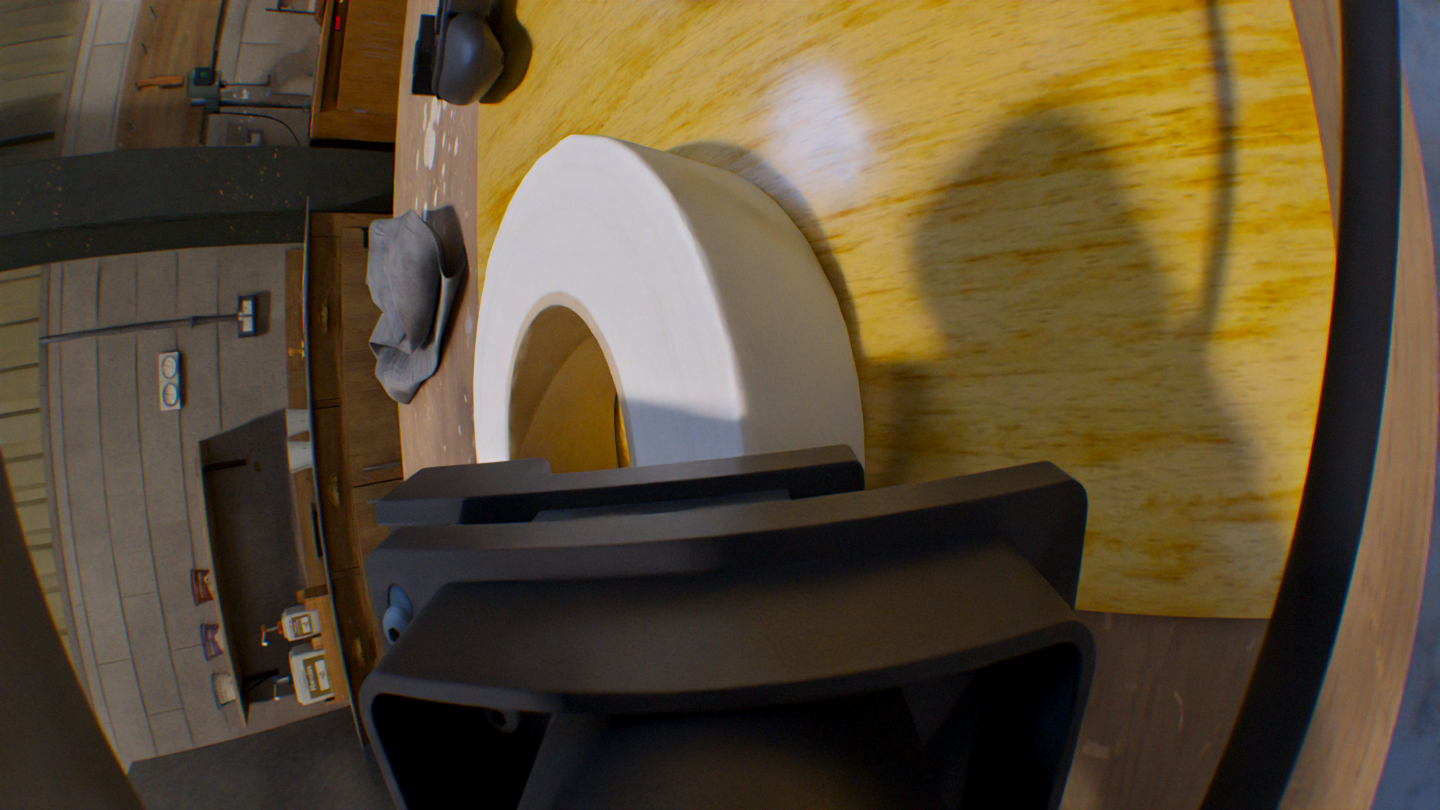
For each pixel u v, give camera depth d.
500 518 0.078
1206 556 0.076
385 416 1.658
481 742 0.066
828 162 0.140
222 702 1.364
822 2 0.135
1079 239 0.094
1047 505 0.057
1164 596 0.083
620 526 0.064
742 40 0.157
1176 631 0.082
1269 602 0.063
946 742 0.064
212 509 1.489
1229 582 0.071
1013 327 0.108
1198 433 0.077
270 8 1.529
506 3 0.290
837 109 0.136
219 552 1.521
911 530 0.058
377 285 0.430
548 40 0.249
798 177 0.147
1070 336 0.098
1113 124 0.085
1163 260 0.081
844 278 0.139
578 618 0.053
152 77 1.153
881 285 0.132
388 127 1.777
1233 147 0.065
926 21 0.114
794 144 0.147
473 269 0.343
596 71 0.217
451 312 0.385
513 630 0.052
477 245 0.328
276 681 1.539
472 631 0.052
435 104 0.416
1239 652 0.070
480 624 0.053
